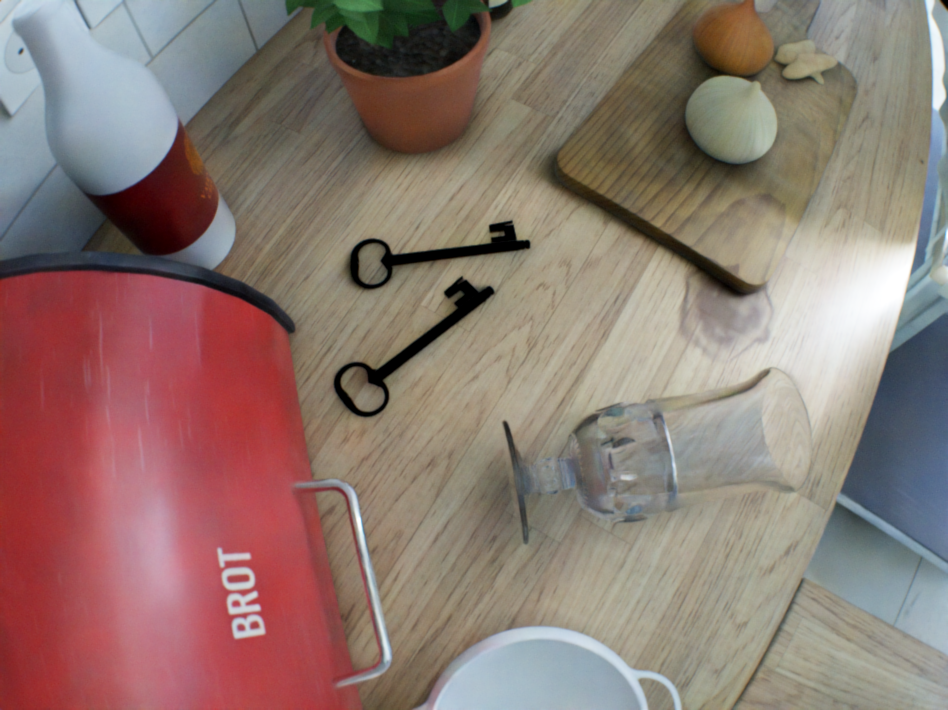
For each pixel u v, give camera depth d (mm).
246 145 530
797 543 414
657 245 489
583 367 459
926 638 1175
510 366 461
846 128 530
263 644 312
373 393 457
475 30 447
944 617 1187
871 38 578
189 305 360
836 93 522
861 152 521
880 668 378
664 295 476
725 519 422
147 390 320
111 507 285
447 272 485
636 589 409
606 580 412
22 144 381
